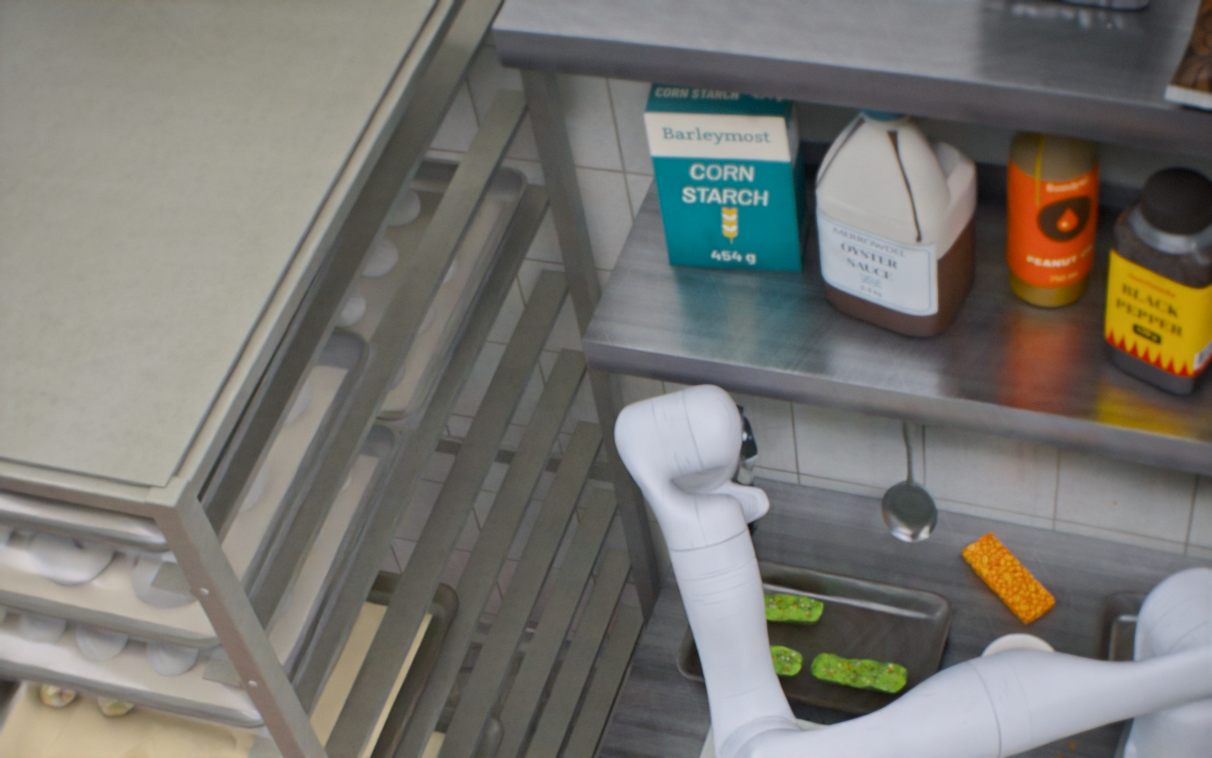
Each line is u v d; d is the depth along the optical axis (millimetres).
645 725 2190
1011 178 1649
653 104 1692
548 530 2206
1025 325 1736
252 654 1490
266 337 1413
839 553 2271
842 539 2280
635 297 1830
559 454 2341
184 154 1528
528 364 2009
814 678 2184
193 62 1591
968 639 2180
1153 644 1790
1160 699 1753
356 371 1667
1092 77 1344
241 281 1439
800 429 2255
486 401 1991
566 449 2265
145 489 1352
